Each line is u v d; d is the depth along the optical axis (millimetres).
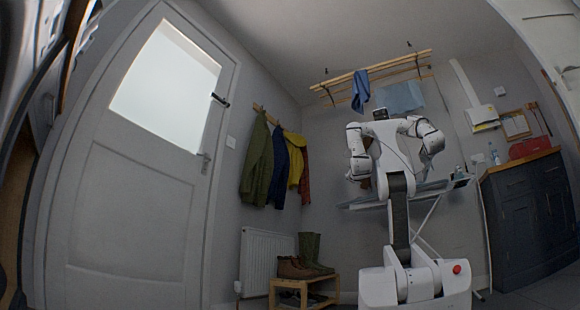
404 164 1232
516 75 1392
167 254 973
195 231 1171
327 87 2087
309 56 2130
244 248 1380
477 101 1604
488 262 1131
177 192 1137
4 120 113
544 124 1095
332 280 1825
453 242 1388
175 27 1293
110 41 833
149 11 1066
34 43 160
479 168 1460
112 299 617
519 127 1281
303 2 1571
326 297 1606
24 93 202
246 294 1242
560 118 905
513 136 1308
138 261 817
